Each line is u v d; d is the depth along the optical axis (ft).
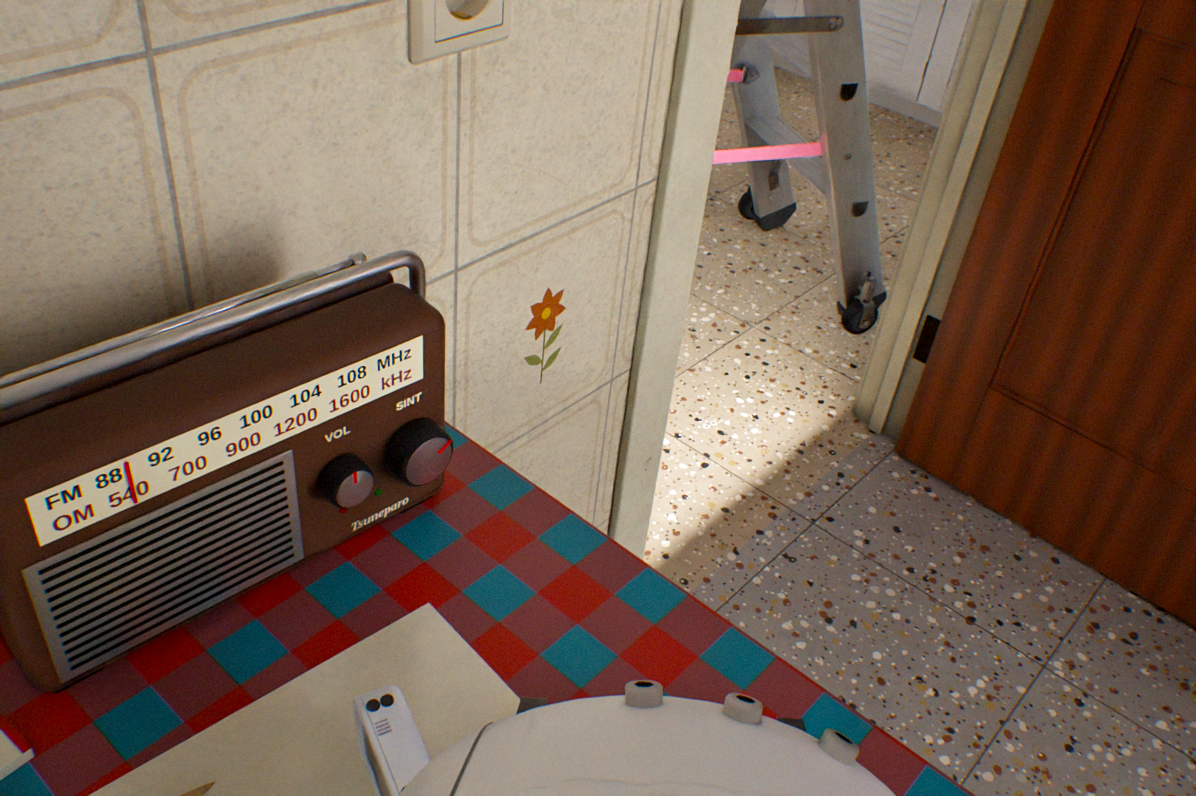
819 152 6.463
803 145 6.393
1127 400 5.127
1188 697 5.022
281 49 1.840
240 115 1.841
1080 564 5.661
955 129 5.306
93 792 1.561
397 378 1.827
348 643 1.812
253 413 1.641
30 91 1.554
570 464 3.345
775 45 6.472
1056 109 4.798
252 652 1.779
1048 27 4.681
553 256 2.743
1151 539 5.312
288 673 1.753
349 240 2.175
